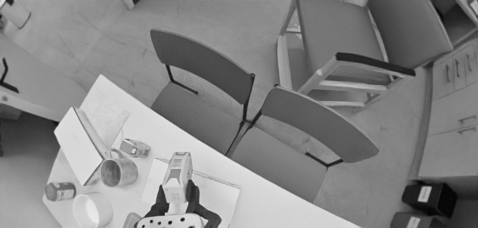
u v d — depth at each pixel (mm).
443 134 938
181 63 702
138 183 520
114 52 1457
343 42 829
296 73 1399
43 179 615
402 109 1339
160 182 455
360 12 881
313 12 858
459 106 830
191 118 878
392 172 1221
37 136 849
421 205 917
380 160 1246
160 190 286
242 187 521
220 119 871
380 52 832
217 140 850
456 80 912
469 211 645
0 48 418
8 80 367
